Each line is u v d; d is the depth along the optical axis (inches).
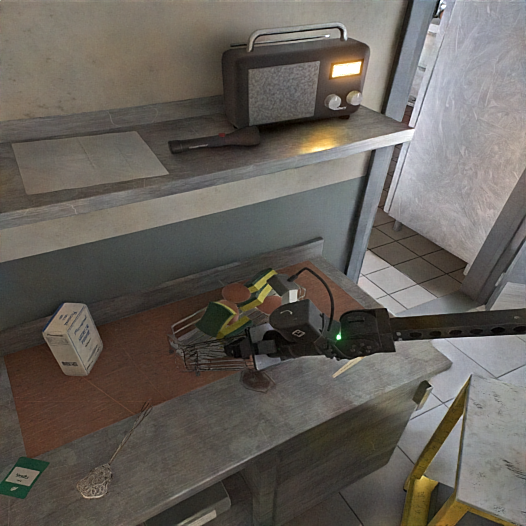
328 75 33.95
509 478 38.80
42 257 40.52
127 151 32.34
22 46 29.94
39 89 31.82
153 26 32.46
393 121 37.67
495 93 83.91
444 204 102.29
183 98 36.63
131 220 42.04
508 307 95.36
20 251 39.20
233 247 50.83
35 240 39.11
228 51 32.24
